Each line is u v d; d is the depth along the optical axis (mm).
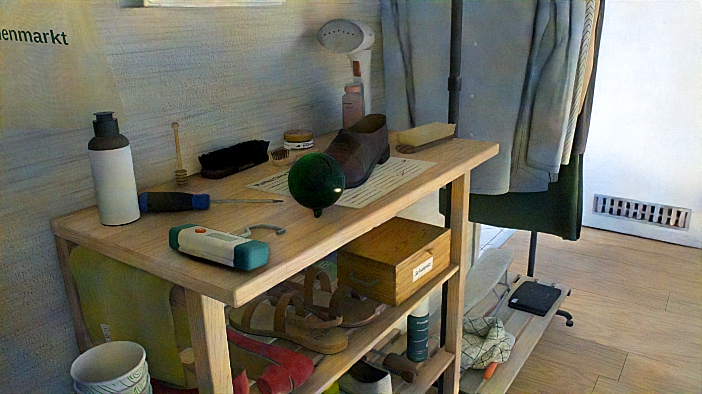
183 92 969
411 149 1106
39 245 798
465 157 1075
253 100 1115
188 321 715
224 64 1036
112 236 728
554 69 1177
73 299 829
